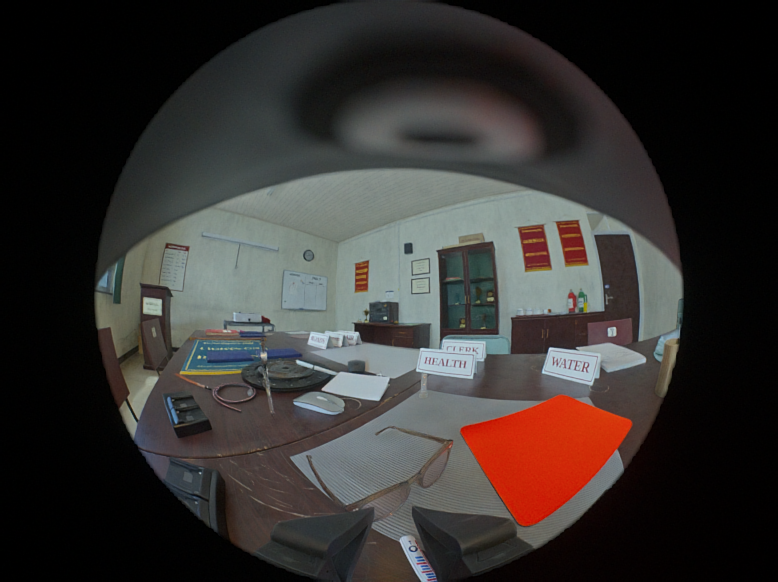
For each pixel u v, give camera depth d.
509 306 2.485
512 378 0.405
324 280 4.806
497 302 2.284
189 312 2.033
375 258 4.286
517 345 1.981
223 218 2.605
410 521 0.069
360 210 3.532
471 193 2.760
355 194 2.959
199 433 0.103
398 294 3.786
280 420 0.231
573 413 0.149
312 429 0.227
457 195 2.883
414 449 0.190
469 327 2.504
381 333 3.922
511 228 2.500
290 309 3.887
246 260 3.134
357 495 0.104
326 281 4.857
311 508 0.075
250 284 3.211
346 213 3.625
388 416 0.287
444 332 2.737
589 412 0.123
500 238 2.622
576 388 0.226
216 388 0.251
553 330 1.686
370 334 3.951
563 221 1.885
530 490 0.061
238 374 0.378
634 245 0.844
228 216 2.697
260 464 0.114
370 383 0.432
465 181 2.459
